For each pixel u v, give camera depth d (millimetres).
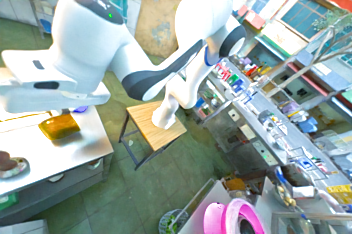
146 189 1072
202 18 278
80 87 232
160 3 2022
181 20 281
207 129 2185
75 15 151
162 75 261
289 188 1353
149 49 2643
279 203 919
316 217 662
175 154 1470
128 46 241
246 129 1556
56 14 157
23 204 447
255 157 1532
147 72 240
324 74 7466
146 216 958
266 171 1546
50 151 362
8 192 284
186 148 1631
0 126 337
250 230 483
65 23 156
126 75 238
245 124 1558
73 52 179
